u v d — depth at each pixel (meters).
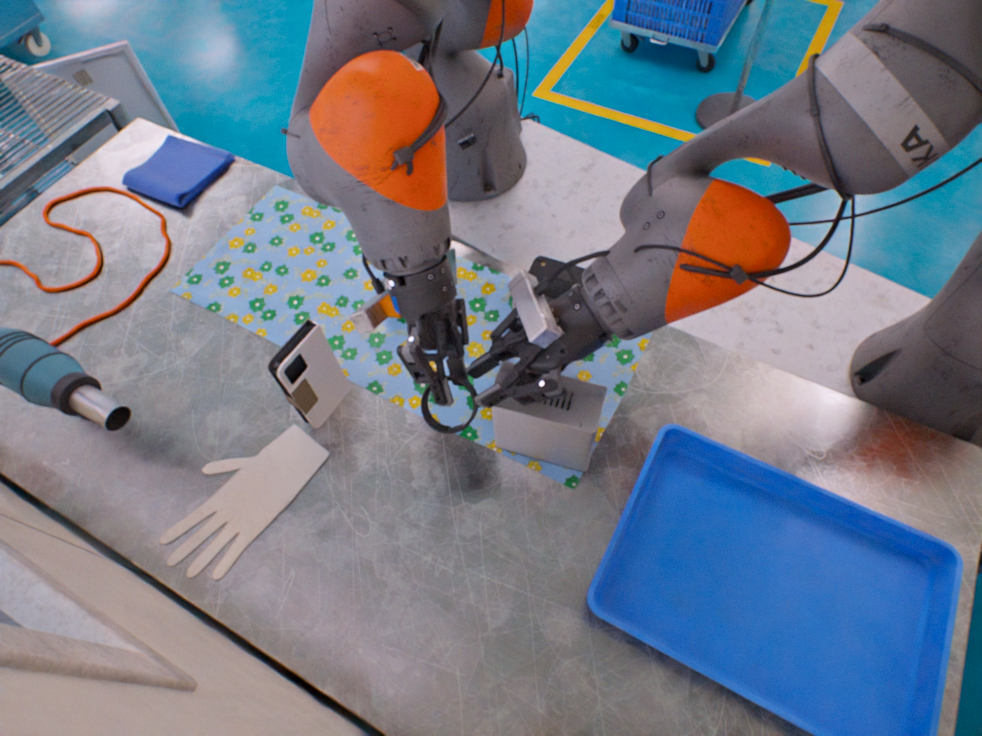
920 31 0.473
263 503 0.819
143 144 1.219
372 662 0.715
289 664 0.717
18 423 0.900
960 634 0.704
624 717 0.676
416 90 0.571
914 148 0.500
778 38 2.568
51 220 1.118
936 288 1.871
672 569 0.751
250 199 1.125
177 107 2.493
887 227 2.005
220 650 0.631
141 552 0.793
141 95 2.194
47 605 0.411
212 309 0.994
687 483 0.807
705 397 0.876
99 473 0.853
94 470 0.856
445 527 0.794
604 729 0.670
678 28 2.353
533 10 2.754
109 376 0.936
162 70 2.631
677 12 2.309
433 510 0.806
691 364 0.905
